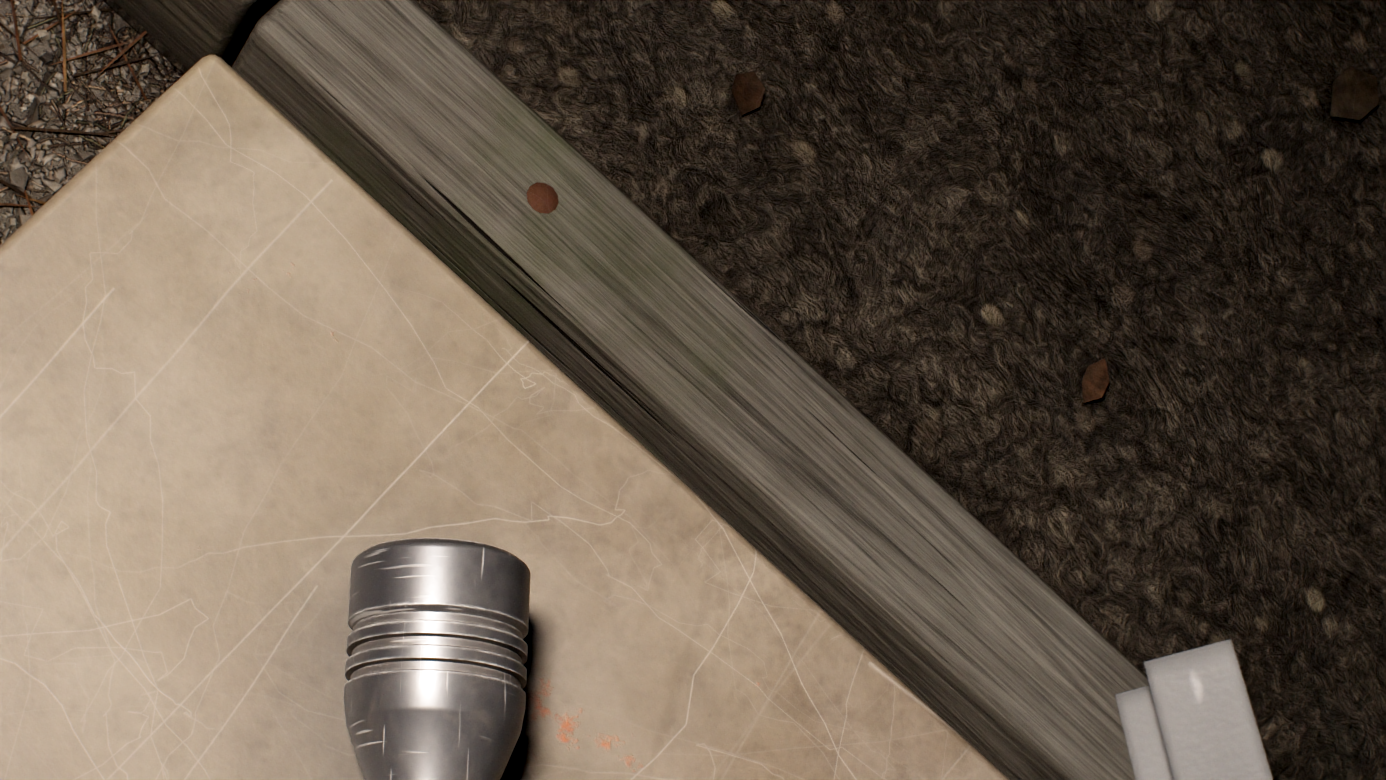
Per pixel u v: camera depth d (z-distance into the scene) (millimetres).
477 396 715
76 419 667
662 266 1764
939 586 1762
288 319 701
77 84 1758
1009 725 1757
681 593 719
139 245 691
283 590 674
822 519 1745
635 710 701
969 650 1754
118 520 662
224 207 705
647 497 725
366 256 717
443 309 721
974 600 1770
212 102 714
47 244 681
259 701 661
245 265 701
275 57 1717
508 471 711
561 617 702
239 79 721
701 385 1744
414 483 699
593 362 1746
